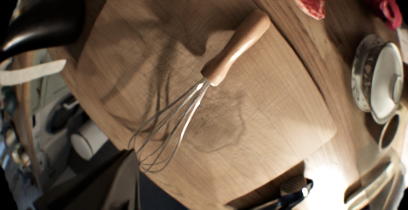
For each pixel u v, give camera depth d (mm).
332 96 197
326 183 264
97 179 66
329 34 165
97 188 57
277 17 172
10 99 320
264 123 207
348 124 208
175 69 196
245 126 212
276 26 177
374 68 109
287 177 267
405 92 101
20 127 490
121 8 172
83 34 215
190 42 181
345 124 209
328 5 149
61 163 1634
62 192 50
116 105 232
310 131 201
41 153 809
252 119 207
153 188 1795
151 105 222
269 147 220
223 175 254
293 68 173
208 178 261
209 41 177
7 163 630
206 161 246
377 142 171
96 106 269
